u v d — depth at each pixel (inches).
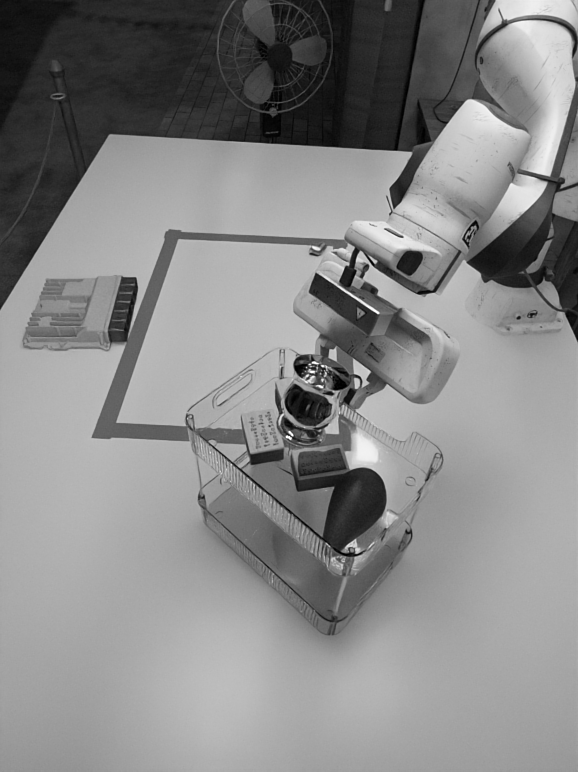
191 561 33.68
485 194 20.46
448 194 20.47
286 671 29.72
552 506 37.39
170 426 40.63
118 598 31.98
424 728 28.18
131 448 39.17
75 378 43.47
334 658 30.27
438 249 20.96
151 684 29.02
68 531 34.68
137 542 34.37
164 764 26.69
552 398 44.17
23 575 32.66
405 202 21.66
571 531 36.16
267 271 54.11
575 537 35.88
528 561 34.61
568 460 40.06
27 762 26.51
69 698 28.42
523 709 28.96
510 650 30.94
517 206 23.56
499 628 31.73
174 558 33.77
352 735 27.83
